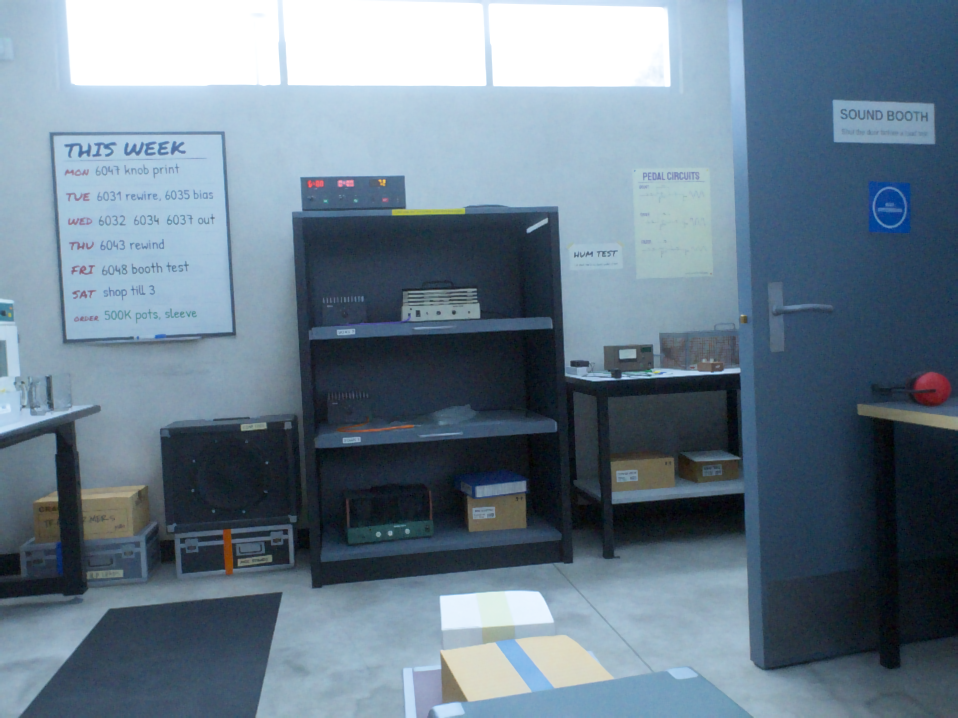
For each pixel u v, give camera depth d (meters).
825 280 2.365
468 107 3.994
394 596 3.161
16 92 3.646
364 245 3.897
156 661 2.616
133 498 3.519
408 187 3.956
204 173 3.780
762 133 2.296
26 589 3.222
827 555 2.391
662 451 4.220
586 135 4.100
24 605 3.259
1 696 2.416
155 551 3.673
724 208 4.238
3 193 3.650
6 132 3.644
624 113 4.131
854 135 2.378
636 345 3.916
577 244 4.107
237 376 3.846
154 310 3.760
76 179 3.686
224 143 3.789
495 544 3.447
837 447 2.391
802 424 2.356
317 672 2.484
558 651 1.375
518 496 3.626
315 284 3.863
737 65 2.305
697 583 3.151
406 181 3.954
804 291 2.347
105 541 3.465
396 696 2.296
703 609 2.868
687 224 4.203
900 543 2.461
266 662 2.568
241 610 3.068
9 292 3.666
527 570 3.417
